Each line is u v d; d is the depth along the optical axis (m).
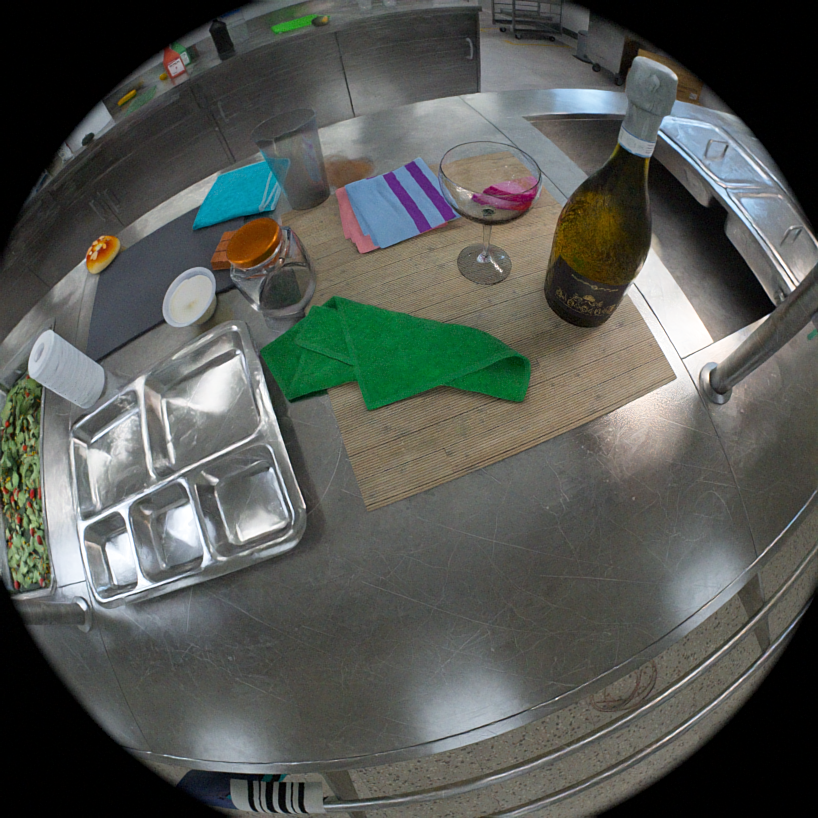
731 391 0.362
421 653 0.321
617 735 0.876
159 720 0.295
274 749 0.288
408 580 0.344
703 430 0.358
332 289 0.447
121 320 0.477
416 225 0.457
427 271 0.443
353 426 0.392
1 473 0.439
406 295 0.435
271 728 0.298
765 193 0.481
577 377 0.388
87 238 1.371
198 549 0.367
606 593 0.320
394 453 0.380
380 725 0.297
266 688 0.315
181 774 0.883
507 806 0.817
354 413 0.396
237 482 0.387
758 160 0.528
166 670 0.321
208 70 0.944
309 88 1.294
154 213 0.566
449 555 0.349
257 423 0.405
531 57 2.271
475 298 0.426
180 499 0.383
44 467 0.420
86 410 0.440
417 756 0.281
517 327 0.411
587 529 0.343
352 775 0.919
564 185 0.484
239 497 0.382
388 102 1.494
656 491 0.345
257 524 0.371
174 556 0.366
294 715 0.304
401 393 0.392
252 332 0.409
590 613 0.316
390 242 0.457
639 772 0.781
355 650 0.326
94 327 0.484
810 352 0.368
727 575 0.303
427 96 1.513
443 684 0.308
